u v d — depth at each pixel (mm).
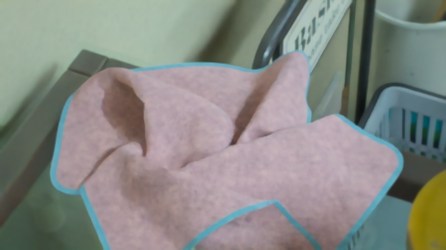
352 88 1646
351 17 1844
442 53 1468
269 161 664
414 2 1639
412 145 1543
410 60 1479
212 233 633
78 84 770
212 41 1194
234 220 642
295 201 654
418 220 501
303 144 675
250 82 757
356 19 1536
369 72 1551
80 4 856
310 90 1735
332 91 1841
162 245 647
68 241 983
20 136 736
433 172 688
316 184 664
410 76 1505
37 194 890
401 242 1539
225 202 631
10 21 760
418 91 1483
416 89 1486
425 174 688
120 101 733
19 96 807
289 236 629
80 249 1017
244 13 1273
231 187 654
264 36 977
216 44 1210
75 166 700
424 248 489
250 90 742
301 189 659
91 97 733
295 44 1055
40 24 803
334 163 676
